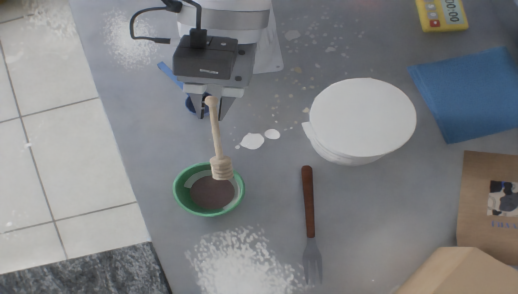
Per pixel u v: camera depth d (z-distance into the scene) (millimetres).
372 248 825
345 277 816
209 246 829
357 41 894
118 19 908
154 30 903
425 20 882
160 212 840
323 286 814
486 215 831
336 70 884
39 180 1743
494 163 848
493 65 872
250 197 843
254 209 840
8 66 1827
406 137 725
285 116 869
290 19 903
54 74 1818
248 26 519
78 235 1705
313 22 902
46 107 1794
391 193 842
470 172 845
